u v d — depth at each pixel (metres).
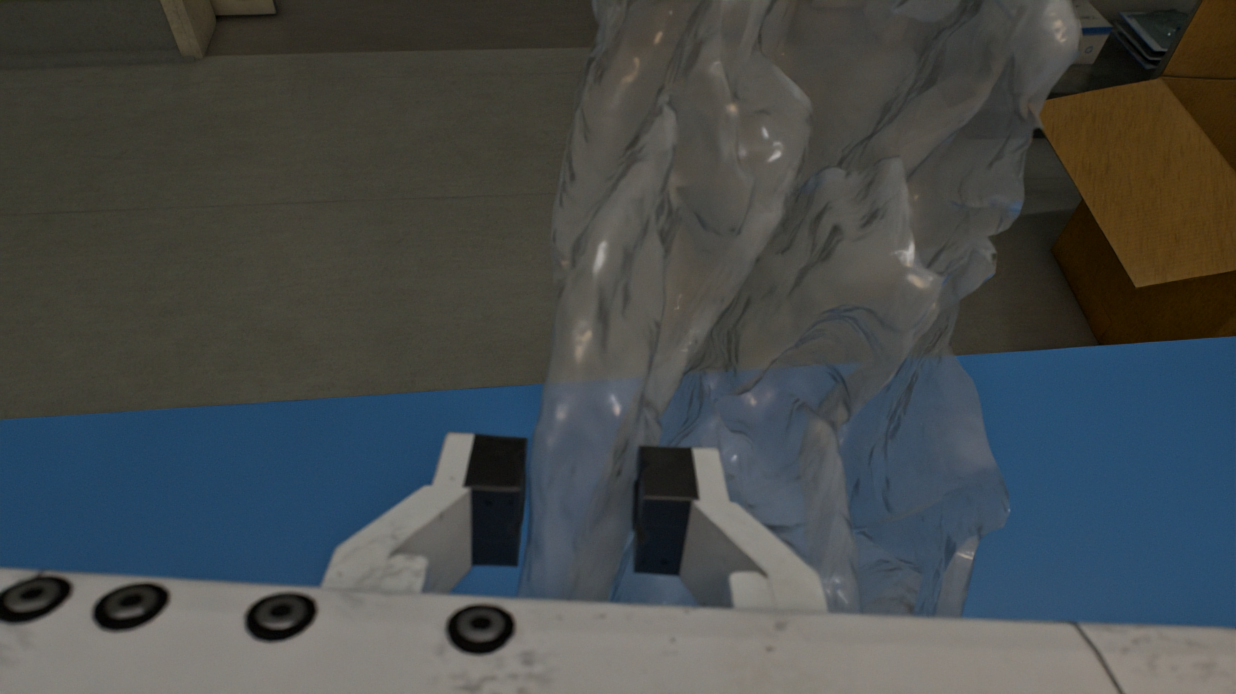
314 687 0.090
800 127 1.926
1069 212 1.783
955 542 0.486
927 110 1.997
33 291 1.500
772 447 0.521
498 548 0.142
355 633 0.097
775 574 0.121
